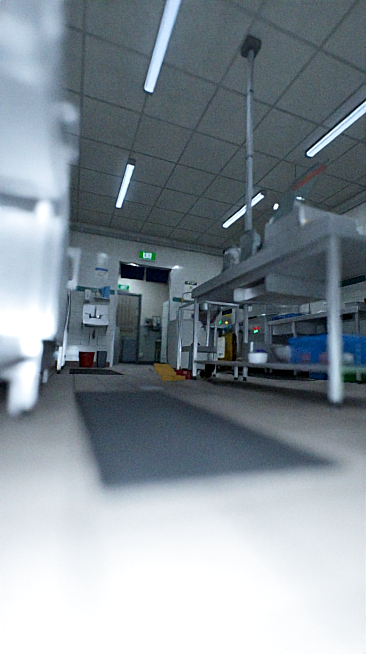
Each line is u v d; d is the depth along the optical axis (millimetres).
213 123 3199
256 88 2771
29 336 925
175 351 3821
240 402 1465
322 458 607
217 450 633
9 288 968
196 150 3622
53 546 308
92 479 475
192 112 3068
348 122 3028
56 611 230
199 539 331
